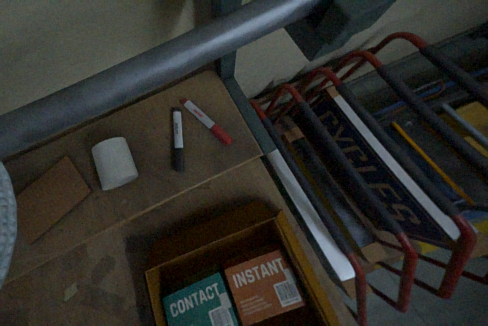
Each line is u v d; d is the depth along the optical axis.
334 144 0.725
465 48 1.625
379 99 1.593
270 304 0.620
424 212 0.976
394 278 1.318
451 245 0.947
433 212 0.956
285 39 0.634
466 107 1.192
